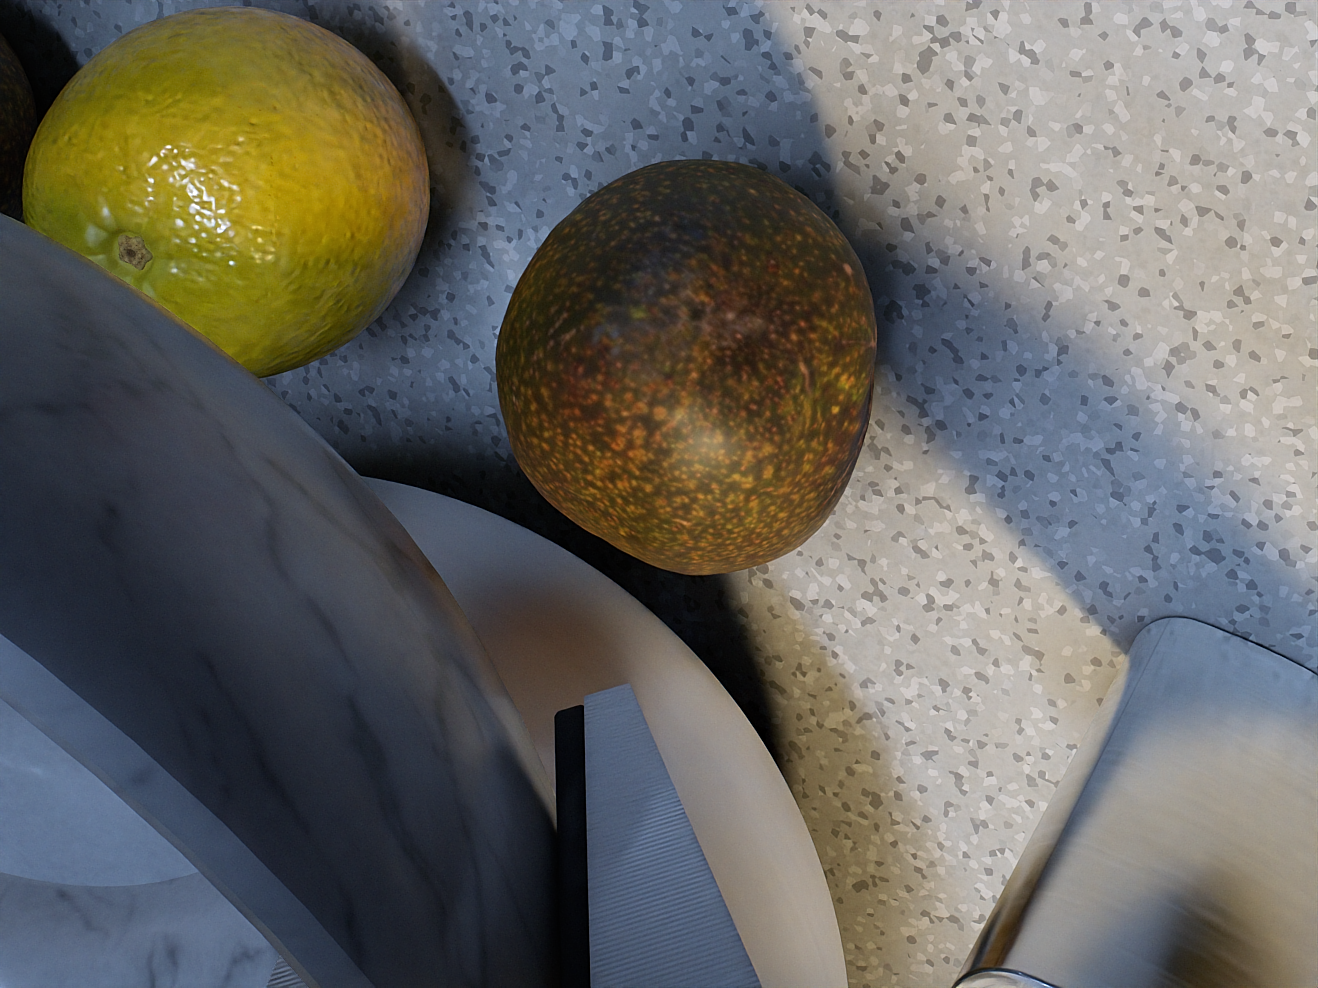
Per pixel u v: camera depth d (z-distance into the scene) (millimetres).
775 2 359
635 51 373
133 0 413
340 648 85
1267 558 363
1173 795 323
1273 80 331
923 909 424
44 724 70
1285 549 361
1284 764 340
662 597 418
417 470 431
